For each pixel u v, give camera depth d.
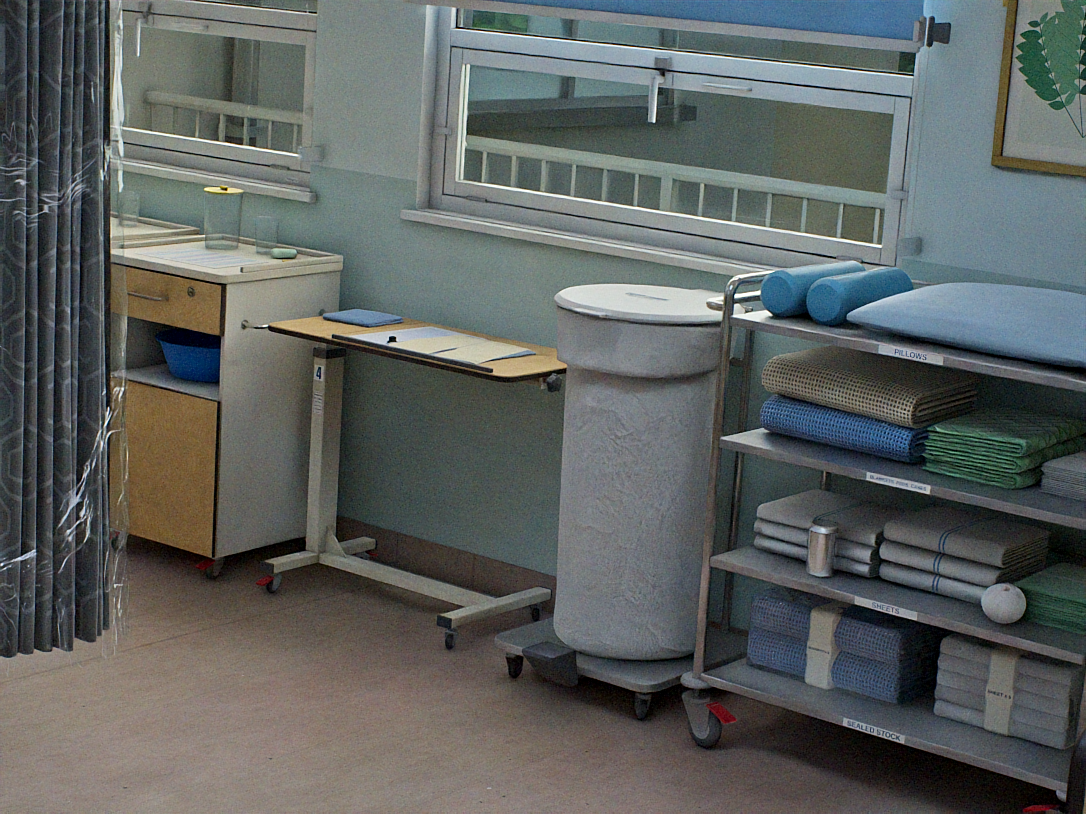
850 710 5.022
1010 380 5.248
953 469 4.865
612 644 5.434
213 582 6.247
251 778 4.870
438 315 6.298
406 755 5.061
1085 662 4.613
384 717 5.290
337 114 6.442
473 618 5.835
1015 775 4.737
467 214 6.257
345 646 5.780
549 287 6.047
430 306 6.312
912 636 5.074
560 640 5.587
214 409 6.117
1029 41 5.106
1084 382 4.537
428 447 6.379
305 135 6.600
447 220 6.198
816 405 5.080
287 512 6.401
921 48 5.344
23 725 5.091
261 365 6.215
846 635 5.096
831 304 4.969
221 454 6.152
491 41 6.133
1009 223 5.203
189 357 6.287
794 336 4.942
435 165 6.307
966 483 4.812
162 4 6.898
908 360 5.192
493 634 5.954
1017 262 5.202
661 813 4.825
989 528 5.002
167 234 6.646
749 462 5.720
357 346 5.850
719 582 5.821
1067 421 4.949
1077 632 4.745
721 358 5.067
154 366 6.500
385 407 6.462
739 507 5.664
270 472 6.317
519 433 6.170
